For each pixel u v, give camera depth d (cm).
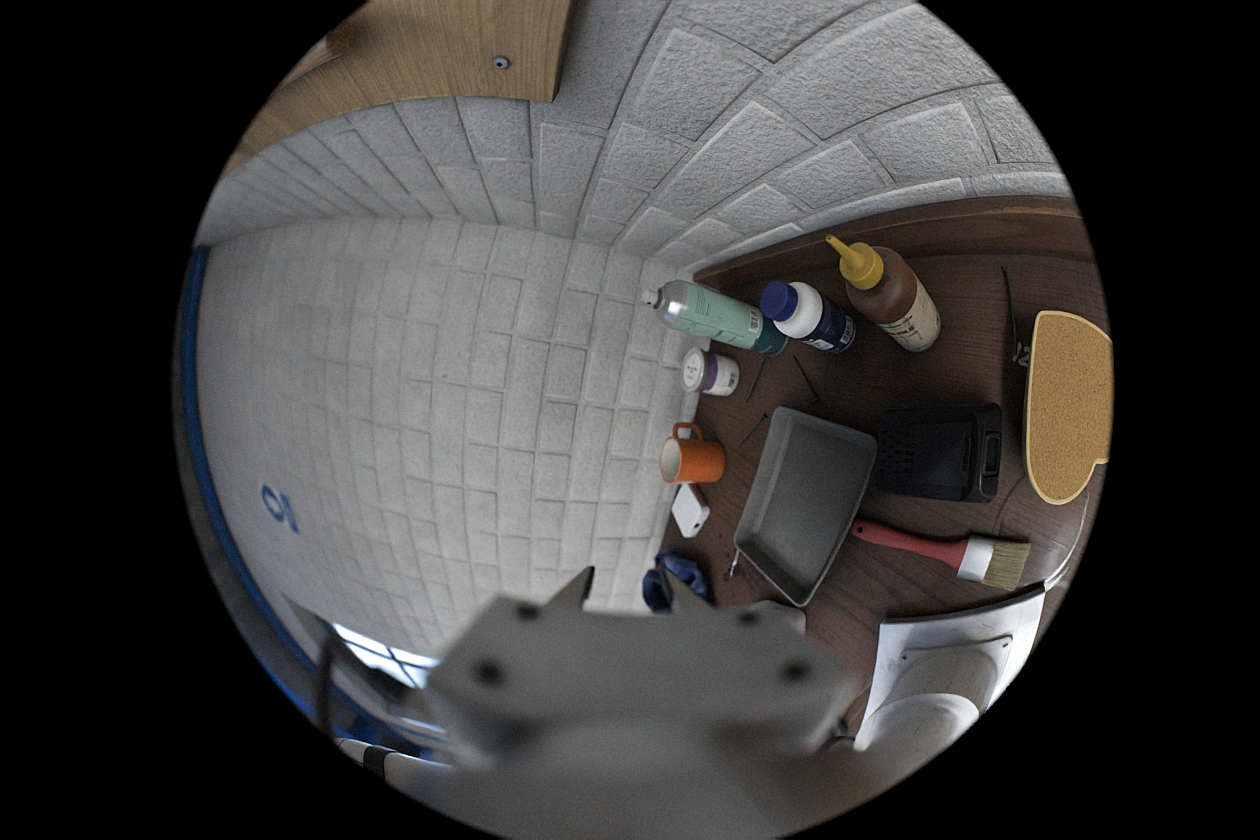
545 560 58.3
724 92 12.2
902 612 13.4
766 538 34.8
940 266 16.1
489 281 46.1
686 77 11.5
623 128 18.4
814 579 25.3
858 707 10.1
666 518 67.0
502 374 49.5
